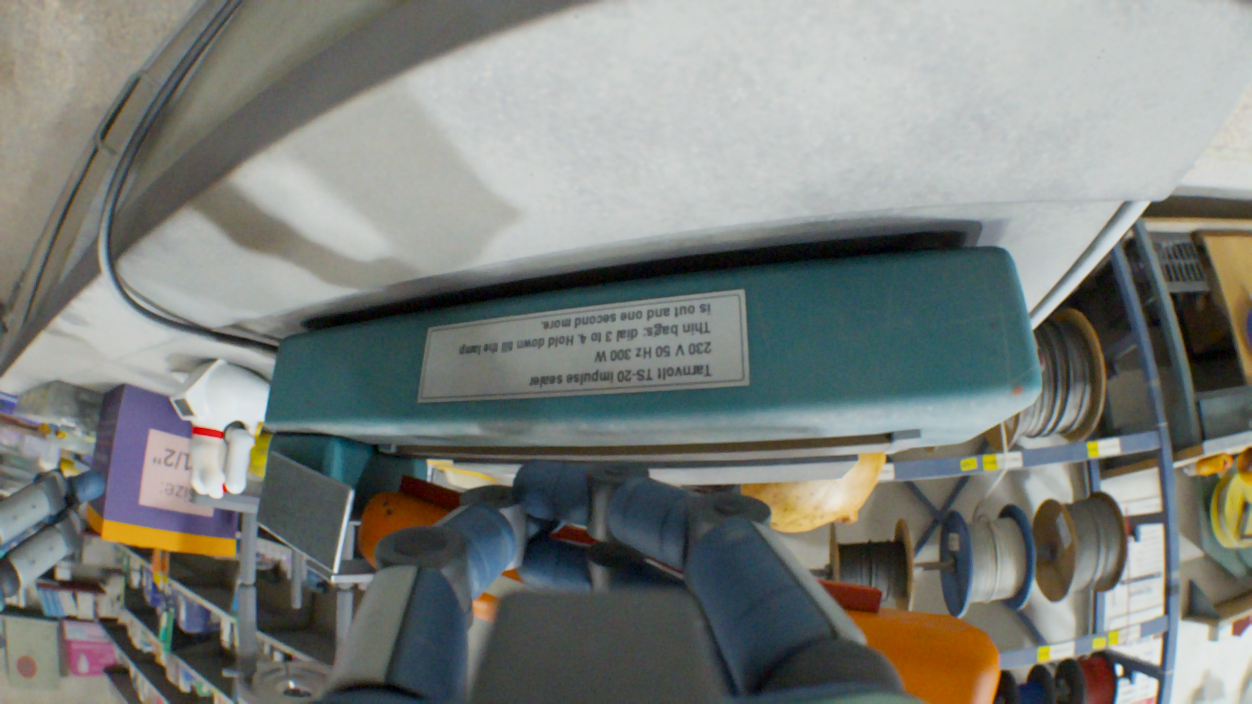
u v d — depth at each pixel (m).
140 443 0.424
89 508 0.426
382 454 0.223
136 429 0.422
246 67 0.254
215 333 0.225
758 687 0.056
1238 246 0.792
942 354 0.124
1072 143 0.085
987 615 1.225
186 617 1.916
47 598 1.923
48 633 1.859
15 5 0.390
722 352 0.146
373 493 0.213
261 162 0.106
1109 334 1.314
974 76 0.076
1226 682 0.697
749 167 0.113
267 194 0.119
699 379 0.146
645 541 0.106
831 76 0.084
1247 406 0.673
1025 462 0.969
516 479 0.128
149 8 0.608
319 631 1.988
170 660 1.904
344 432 0.195
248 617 0.405
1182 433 0.798
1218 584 0.861
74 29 0.555
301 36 0.223
